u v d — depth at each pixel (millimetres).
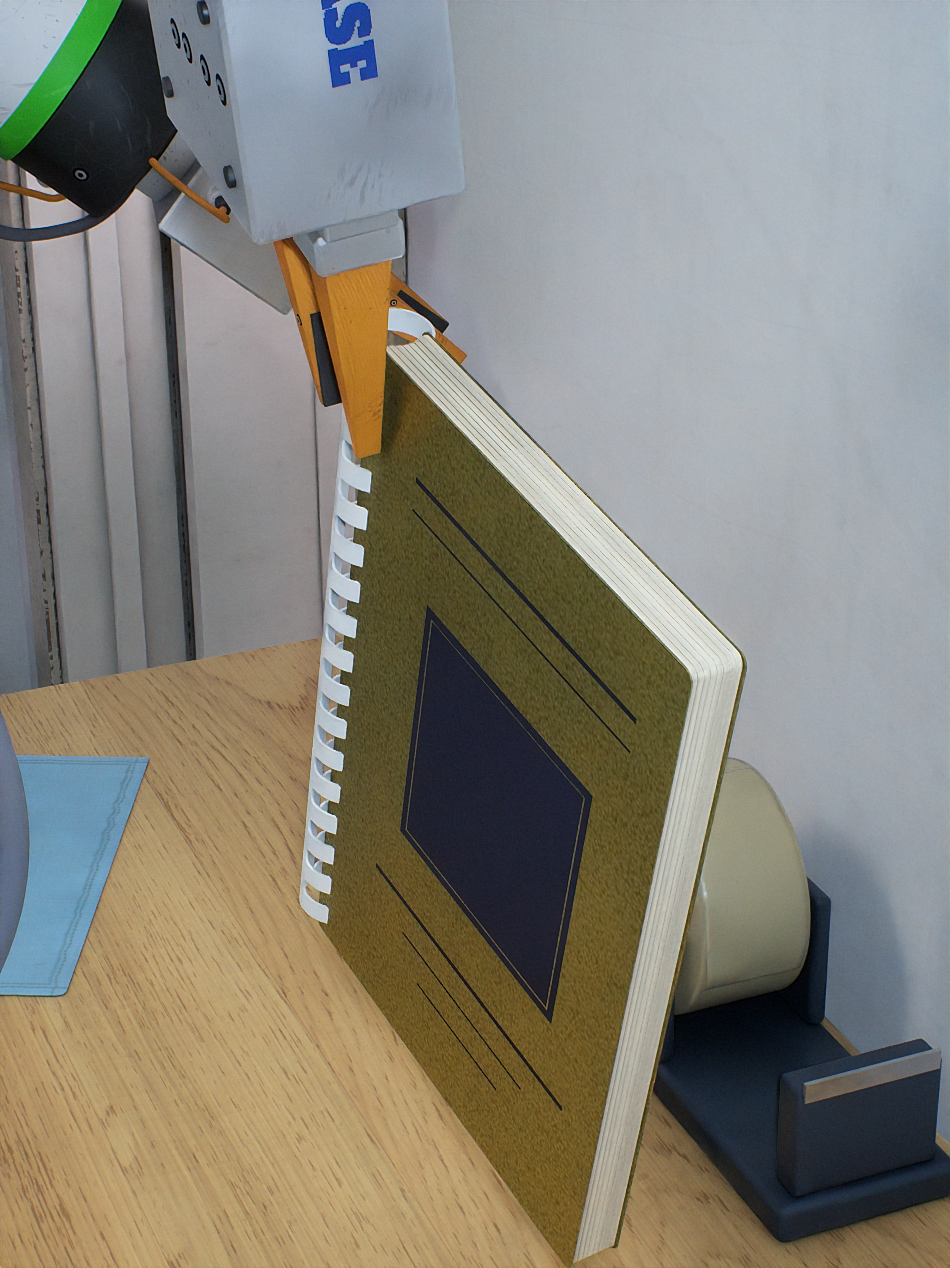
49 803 1242
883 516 993
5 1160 987
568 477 710
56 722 1322
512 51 1247
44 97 1191
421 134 679
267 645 2528
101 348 2383
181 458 2668
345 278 707
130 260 2372
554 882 742
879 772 1031
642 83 1122
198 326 2372
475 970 803
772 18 1007
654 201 1131
